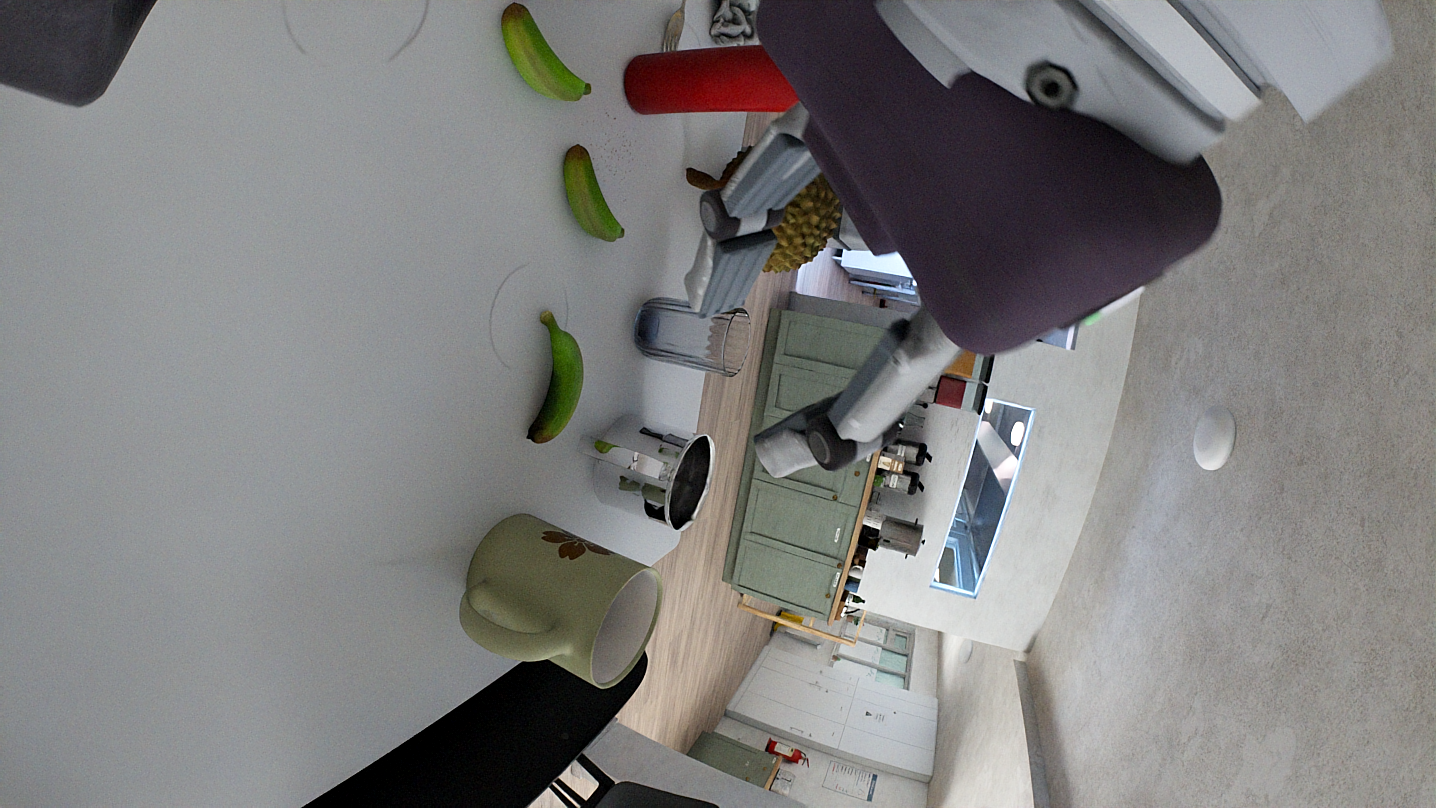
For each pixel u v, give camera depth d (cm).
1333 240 76.3
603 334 43.8
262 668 18.5
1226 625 112.2
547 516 41.9
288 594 20.4
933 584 345.9
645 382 52.5
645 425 48.4
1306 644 67.8
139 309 11.5
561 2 27.6
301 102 15.7
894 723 505.8
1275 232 111.8
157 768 10.8
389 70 19.2
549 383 38.6
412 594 29.1
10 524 5.8
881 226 5.3
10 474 5.9
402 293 24.7
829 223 51.9
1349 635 51.0
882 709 530.0
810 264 396.7
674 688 326.7
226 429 16.5
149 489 12.9
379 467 25.6
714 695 447.2
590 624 29.8
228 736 15.7
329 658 23.0
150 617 12.5
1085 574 263.8
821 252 423.0
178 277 13.0
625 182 40.9
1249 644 95.4
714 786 201.6
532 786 35.5
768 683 563.8
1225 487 137.8
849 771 444.9
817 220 50.2
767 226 11.1
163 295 12.5
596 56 32.7
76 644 8.2
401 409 26.4
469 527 33.4
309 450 21.1
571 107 32.4
